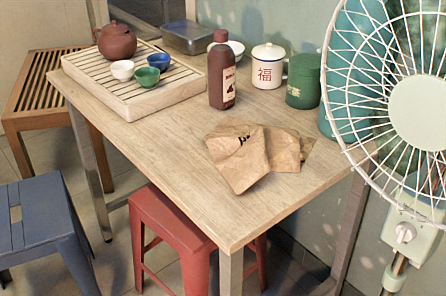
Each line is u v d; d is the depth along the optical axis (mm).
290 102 1049
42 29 2132
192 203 773
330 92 880
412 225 696
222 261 805
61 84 1165
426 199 663
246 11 1259
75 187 1915
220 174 840
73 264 1159
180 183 819
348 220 1143
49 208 1174
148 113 1023
